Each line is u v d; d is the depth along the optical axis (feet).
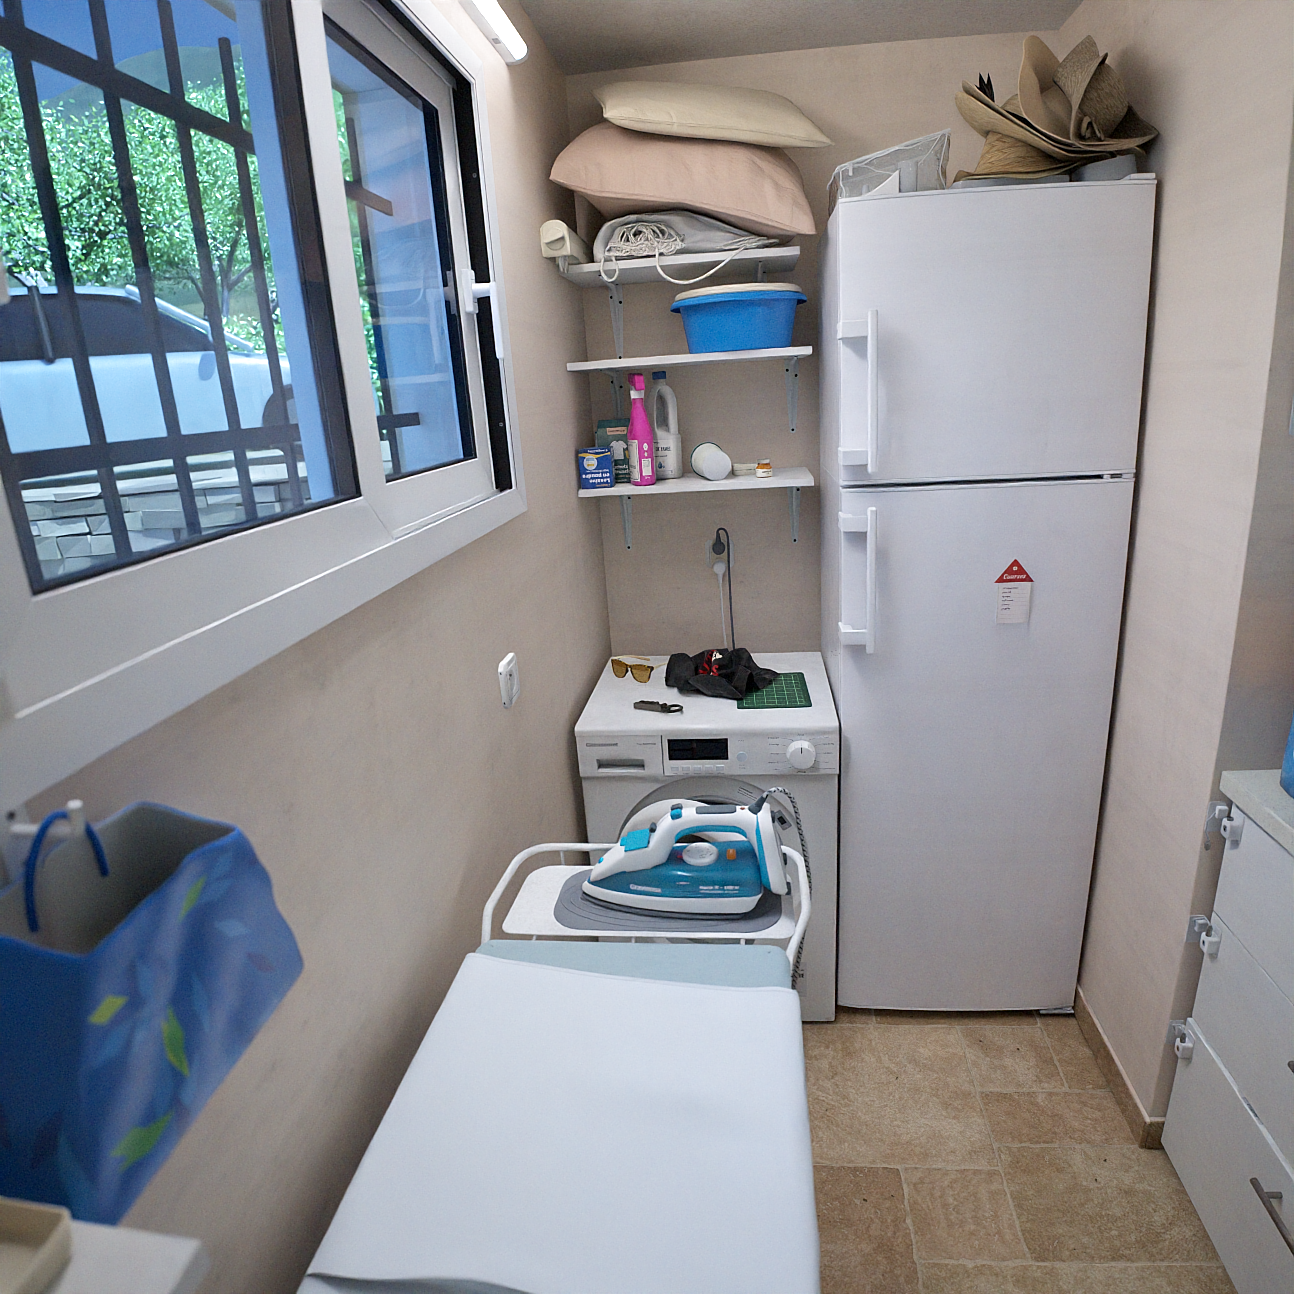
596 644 7.588
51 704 1.654
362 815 3.040
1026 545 5.529
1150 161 4.990
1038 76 5.157
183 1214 1.976
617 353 7.470
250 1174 2.260
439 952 3.714
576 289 7.108
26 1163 1.333
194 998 1.622
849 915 6.601
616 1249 2.241
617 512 7.923
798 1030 3.013
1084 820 6.115
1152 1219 4.935
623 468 7.159
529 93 5.657
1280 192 3.732
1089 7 5.680
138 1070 1.447
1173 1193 5.086
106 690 1.806
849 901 6.562
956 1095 6.027
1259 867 4.311
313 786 2.708
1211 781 4.618
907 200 4.989
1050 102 4.955
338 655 2.902
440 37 3.911
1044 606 5.643
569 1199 2.401
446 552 3.907
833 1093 6.144
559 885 4.106
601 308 7.374
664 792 6.380
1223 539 4.426
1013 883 6.309
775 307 6.295
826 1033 6.741
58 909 1.614
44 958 1.341
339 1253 2.232
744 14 5.849
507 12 5.136
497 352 4.725
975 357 5.209
